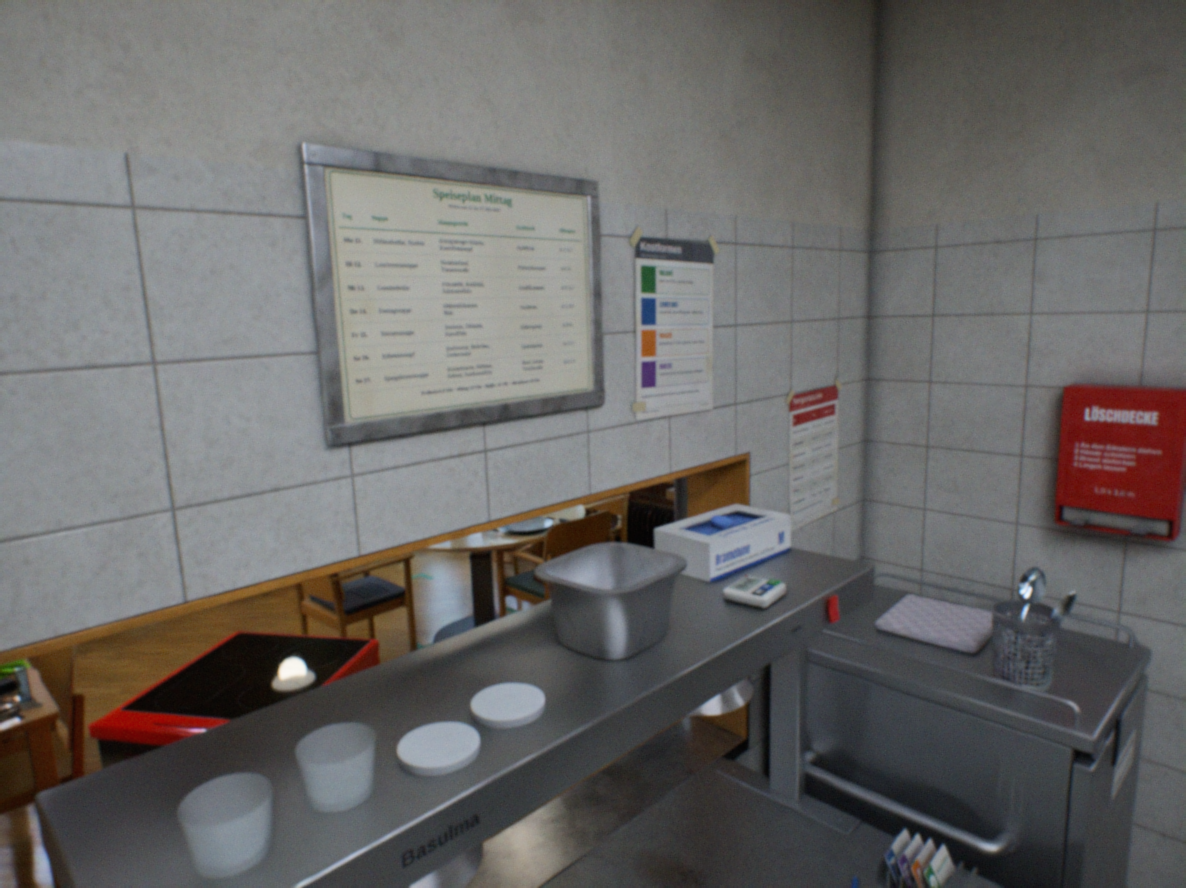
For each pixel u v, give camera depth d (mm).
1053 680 1351
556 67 1086
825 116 1604
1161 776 1545
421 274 959
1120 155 1442
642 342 1271
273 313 843
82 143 704
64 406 715
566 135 1112
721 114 1359
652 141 1241
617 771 1534
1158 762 1545
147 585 781
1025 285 1588
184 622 4799
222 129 787
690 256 1336
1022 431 1634
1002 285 1619
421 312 965
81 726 2385
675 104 1271
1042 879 1257
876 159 1767
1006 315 1622
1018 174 1567
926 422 1776
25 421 695
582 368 1172
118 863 621
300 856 623
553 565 1016
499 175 1022
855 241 1749
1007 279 1611
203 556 817
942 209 1681
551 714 830
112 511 752
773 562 1294
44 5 674
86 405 728
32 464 702
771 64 1450
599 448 1227
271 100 818
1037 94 1522
